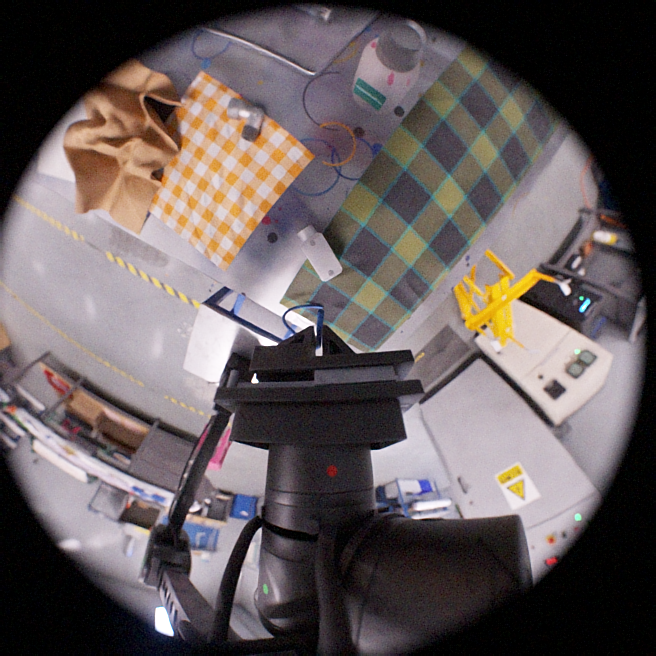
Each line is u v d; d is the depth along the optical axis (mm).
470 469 1042
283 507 59
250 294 296
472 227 232
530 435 804
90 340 1369
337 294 298
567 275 799
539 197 750
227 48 99
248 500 4136
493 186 193
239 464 2814
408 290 294
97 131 96
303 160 194
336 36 95
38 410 2374
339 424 74
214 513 3770
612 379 538
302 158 193
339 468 66
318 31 91
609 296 647
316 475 64
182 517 262
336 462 68
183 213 220
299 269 275
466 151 171
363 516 57
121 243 934
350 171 203
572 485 444
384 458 2731
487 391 1225
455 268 272
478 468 997
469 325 791
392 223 238
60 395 1657
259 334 536
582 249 739
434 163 188
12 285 903
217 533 3397
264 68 122
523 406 929
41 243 786
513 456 836
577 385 567
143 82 95
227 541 3365
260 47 96
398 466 3031
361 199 222
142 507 2791
